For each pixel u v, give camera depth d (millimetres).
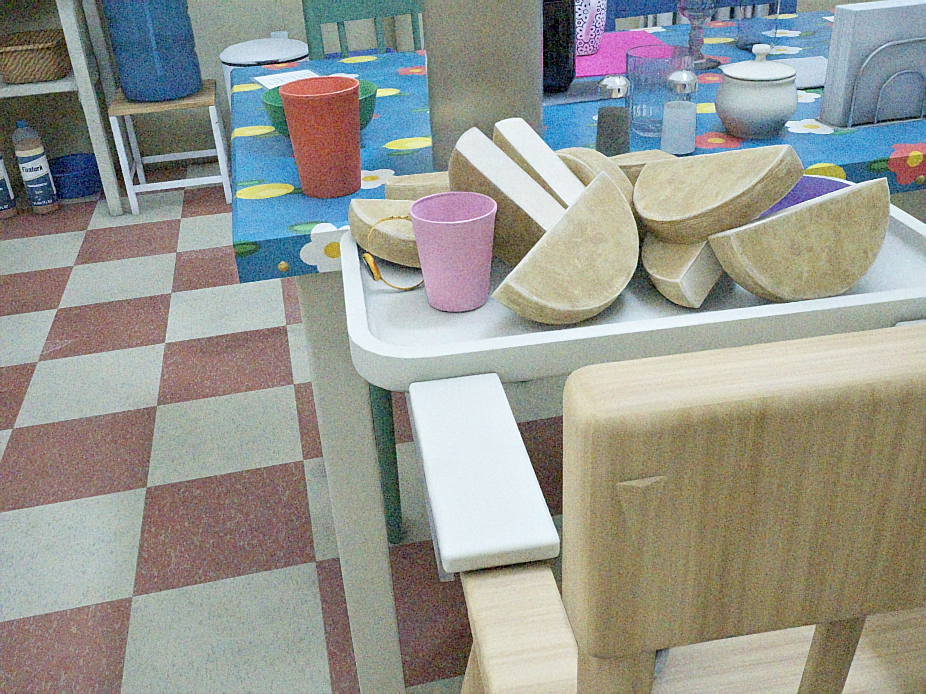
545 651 411
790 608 266
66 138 3458
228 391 2071
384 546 1103
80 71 2888
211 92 3105
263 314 2406
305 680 1340
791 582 260
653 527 242
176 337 2316
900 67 1001
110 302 2519
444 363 591
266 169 996
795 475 241
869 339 247
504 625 426
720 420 229
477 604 439
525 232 691
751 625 267
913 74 1009
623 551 244
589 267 642
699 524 244
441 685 1320
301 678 1344
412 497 1702
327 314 940
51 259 2815
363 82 1097
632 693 284
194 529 1653
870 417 235
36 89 2934
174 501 1728
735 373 236
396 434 1886
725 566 253
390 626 1167
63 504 1737
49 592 1529
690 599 257
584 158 732
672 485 236
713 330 611
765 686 620
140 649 1409
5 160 3446
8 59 2901
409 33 3223
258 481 1769
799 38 1453
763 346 248
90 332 2365
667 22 2756
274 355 2208
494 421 547
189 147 3575
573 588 261
